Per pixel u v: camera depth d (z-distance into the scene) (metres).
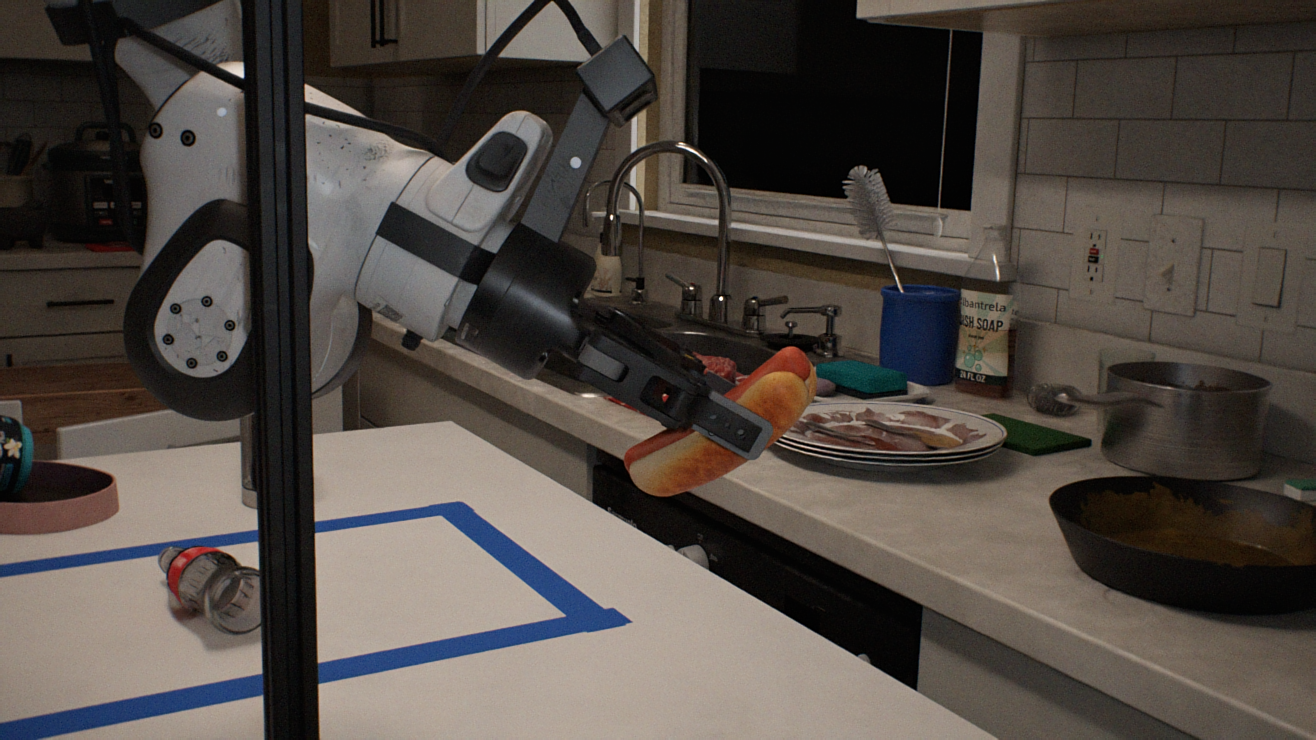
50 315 3.161
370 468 1.448
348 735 0.818
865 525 1.131
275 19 0.496
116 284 3.229
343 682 0.895
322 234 0.626
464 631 0.991
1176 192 1.532
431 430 1.634
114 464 1.436
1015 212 1.756
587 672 0.922
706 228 2.373
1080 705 0.925
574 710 0.862
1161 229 1.549
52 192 3.408
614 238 2.250
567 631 0.995
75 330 3.196
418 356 2.044
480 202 0.625
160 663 0.918
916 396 1.618
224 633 0.975
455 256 0.619
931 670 1.062
